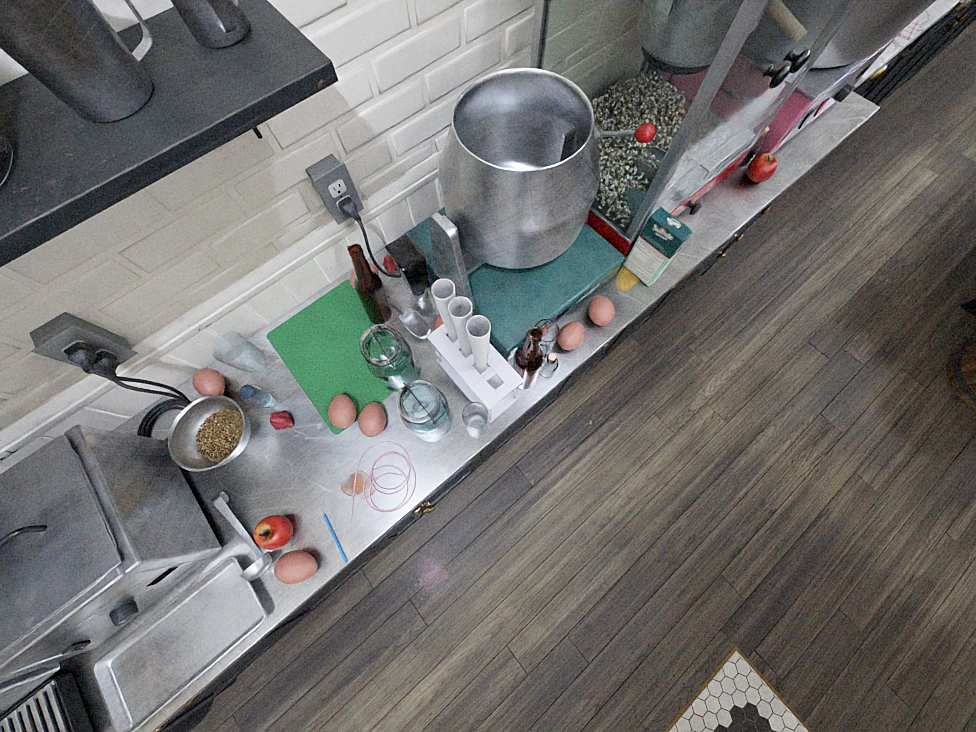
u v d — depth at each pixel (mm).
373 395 850
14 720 642
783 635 1445
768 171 980
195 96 391
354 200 769
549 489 1643
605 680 1412
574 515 1606
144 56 414
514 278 848
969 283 1927
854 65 897
